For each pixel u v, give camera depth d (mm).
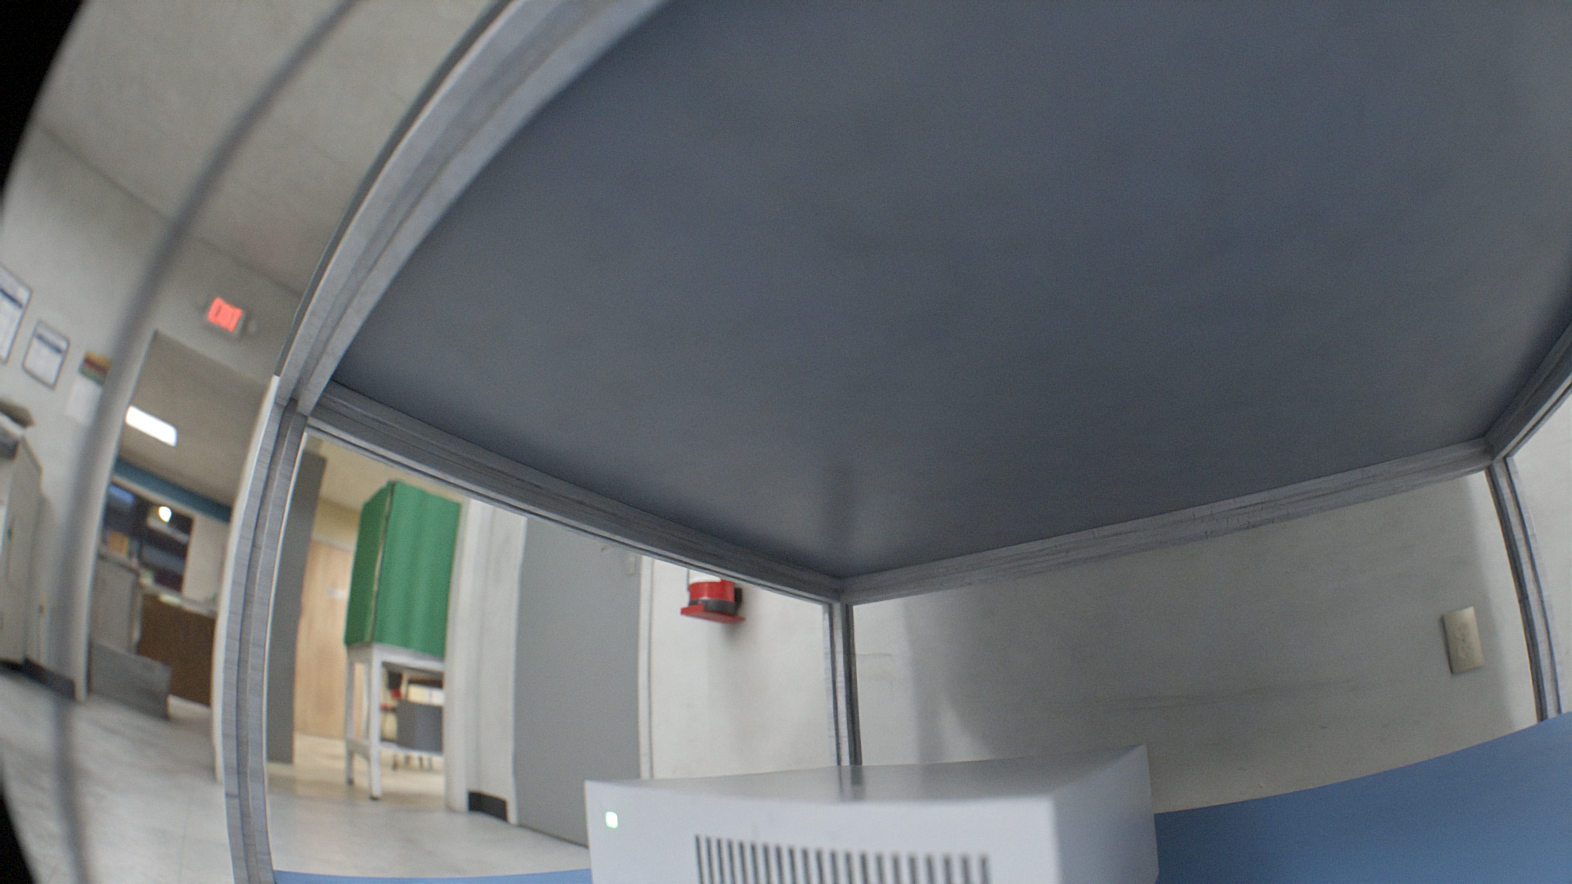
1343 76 274
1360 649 1022
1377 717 970
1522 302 476
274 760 1696
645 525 817
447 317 383
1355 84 278
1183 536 1009
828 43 259
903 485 816
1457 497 1007
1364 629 1029
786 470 737
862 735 1395
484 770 2060
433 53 1475
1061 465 800
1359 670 1012
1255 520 967
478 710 2177
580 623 1961
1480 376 632
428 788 2372
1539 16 190
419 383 451
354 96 1438
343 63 1264
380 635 1925
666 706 1675
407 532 2164
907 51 269
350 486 4244
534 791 1869
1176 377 610
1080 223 402
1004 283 458
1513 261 417
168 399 2357
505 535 2389
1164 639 1190
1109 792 398
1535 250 398
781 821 331
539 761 1893
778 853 325
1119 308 497
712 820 350
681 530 876
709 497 792
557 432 583
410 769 3036
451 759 1979
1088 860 319
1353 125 308
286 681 1924
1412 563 1019
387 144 226
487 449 591
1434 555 1002
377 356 397
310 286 294
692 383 538
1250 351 569
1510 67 234
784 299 448
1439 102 277
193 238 1395
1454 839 376
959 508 917
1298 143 328
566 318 422
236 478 3967
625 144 291
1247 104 303
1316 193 370
